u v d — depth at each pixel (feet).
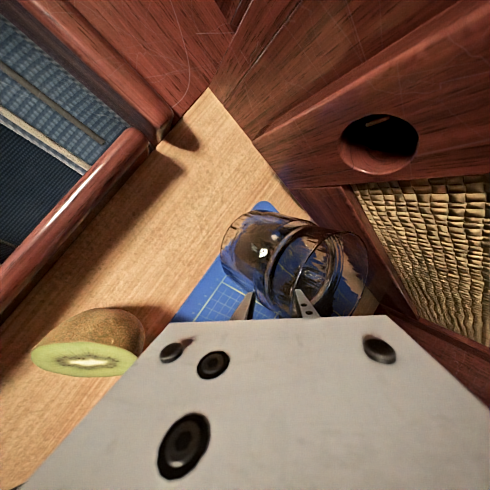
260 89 0.377
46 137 0.529
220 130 0.503
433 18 0.177
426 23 0.181
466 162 0.220
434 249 0.422
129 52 0.381
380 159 0.320
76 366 0.370
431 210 0.337
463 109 0.184
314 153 0.356
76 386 0.460
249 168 0.569
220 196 0.542
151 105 0.345
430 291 0.606
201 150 0.489
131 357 0.371
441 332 0.818
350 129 0.311
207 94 0.469
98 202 0.344
